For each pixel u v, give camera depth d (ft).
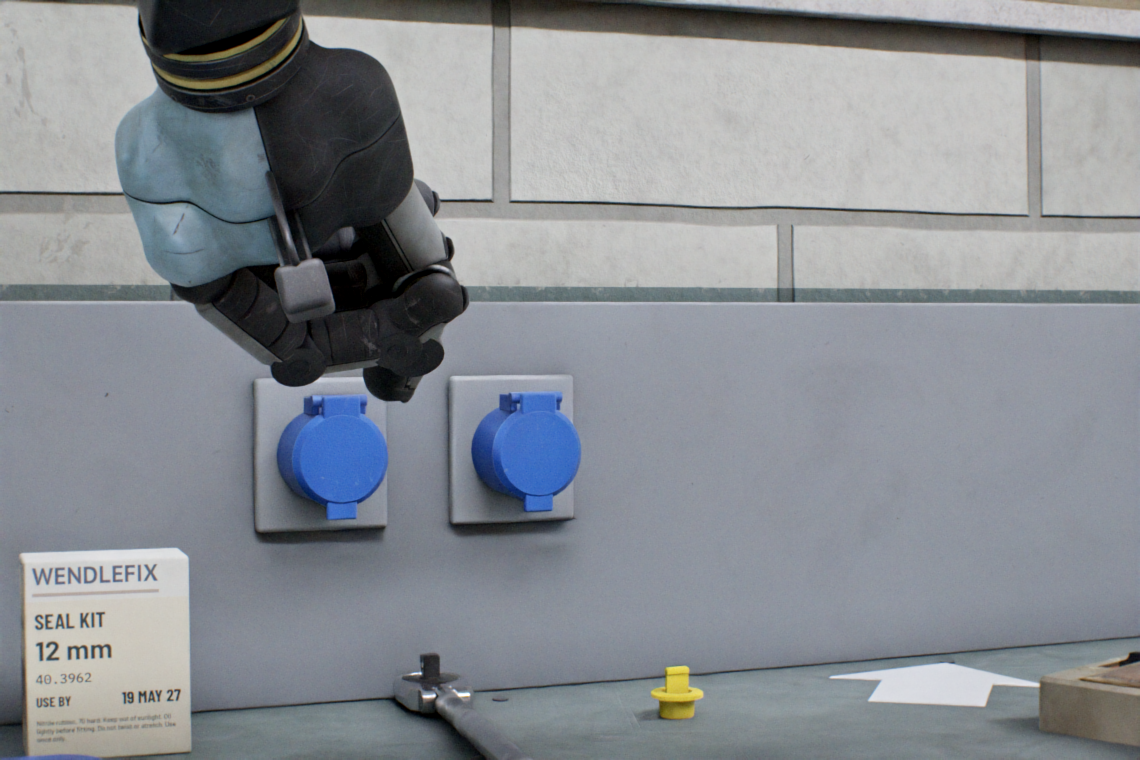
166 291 3.630
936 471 4.203
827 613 4.109
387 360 2.601
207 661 3.610
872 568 4.149
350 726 3.488
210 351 3.598
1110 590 4.391
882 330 4.143
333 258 2.707
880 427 4.147
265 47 2.231
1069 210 4.399
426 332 2.583
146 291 3.616
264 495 3.617
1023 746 3.281
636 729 3.457
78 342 3.506
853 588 4.132
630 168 3.983
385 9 3.777
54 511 3.497
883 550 4.158
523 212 3.896
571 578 3.885
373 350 2.577
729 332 4.004
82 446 3.513
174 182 2.357
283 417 3.627
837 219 4.169
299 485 3.525
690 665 3.990
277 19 2.192
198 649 3.603
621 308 3.911
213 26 2.166
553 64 3.913
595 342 3.891
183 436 3.583
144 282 3.614
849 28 4.170
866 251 4.199
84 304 3.509
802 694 3.779
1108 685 3.315
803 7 4.051
